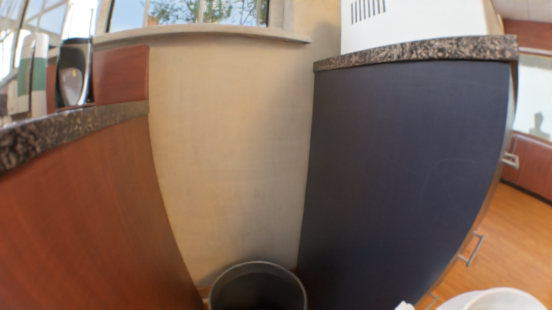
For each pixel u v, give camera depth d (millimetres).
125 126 234
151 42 311
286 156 511
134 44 296
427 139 190
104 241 135
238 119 437
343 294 348
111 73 265
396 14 233
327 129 415
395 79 228
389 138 252
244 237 541
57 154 84
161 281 260
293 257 651
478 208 119
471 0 103
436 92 170
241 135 451
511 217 737
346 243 355
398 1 219
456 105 146
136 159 273
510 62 72
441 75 158
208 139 424
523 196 932
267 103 451
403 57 203
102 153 165
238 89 417
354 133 329
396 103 233
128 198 224
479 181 122
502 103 92
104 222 146
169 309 239
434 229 172
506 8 662
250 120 448
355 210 331
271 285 494
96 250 115
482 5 92
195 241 484
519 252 391
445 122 163
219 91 403
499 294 59
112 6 293
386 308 220
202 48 360
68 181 97
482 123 117
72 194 100
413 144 211
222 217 494
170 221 440
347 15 352
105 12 280
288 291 456
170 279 310
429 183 187
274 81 441
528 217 607
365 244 299
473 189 128
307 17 419
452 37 128
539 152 759
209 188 458
